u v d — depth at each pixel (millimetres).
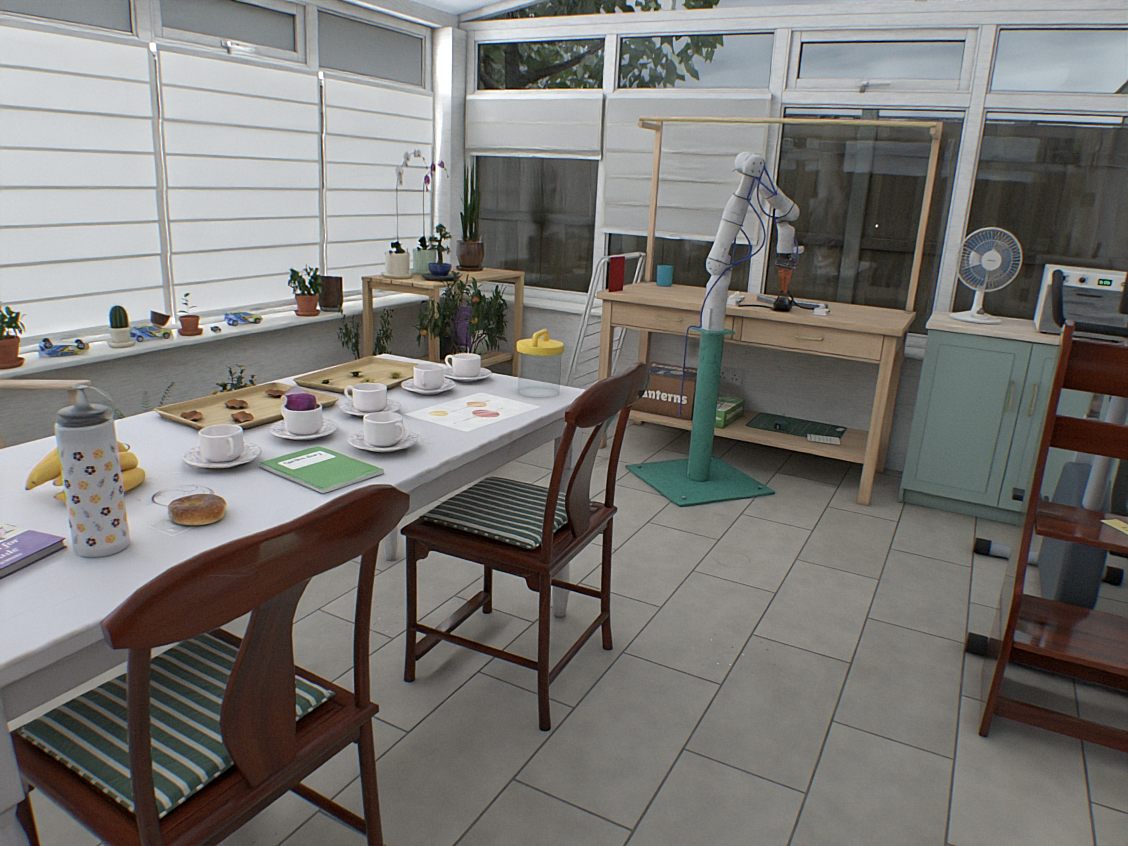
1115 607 2640
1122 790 1784
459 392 2190
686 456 3967
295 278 3798
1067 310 3060
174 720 1184
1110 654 1829
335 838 1570
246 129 3531
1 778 951
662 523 3162
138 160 3105
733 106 3960
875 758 1876
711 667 2219
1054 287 2095
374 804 1349
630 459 3884
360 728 1297
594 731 1933
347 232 4229
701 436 3532
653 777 1788
